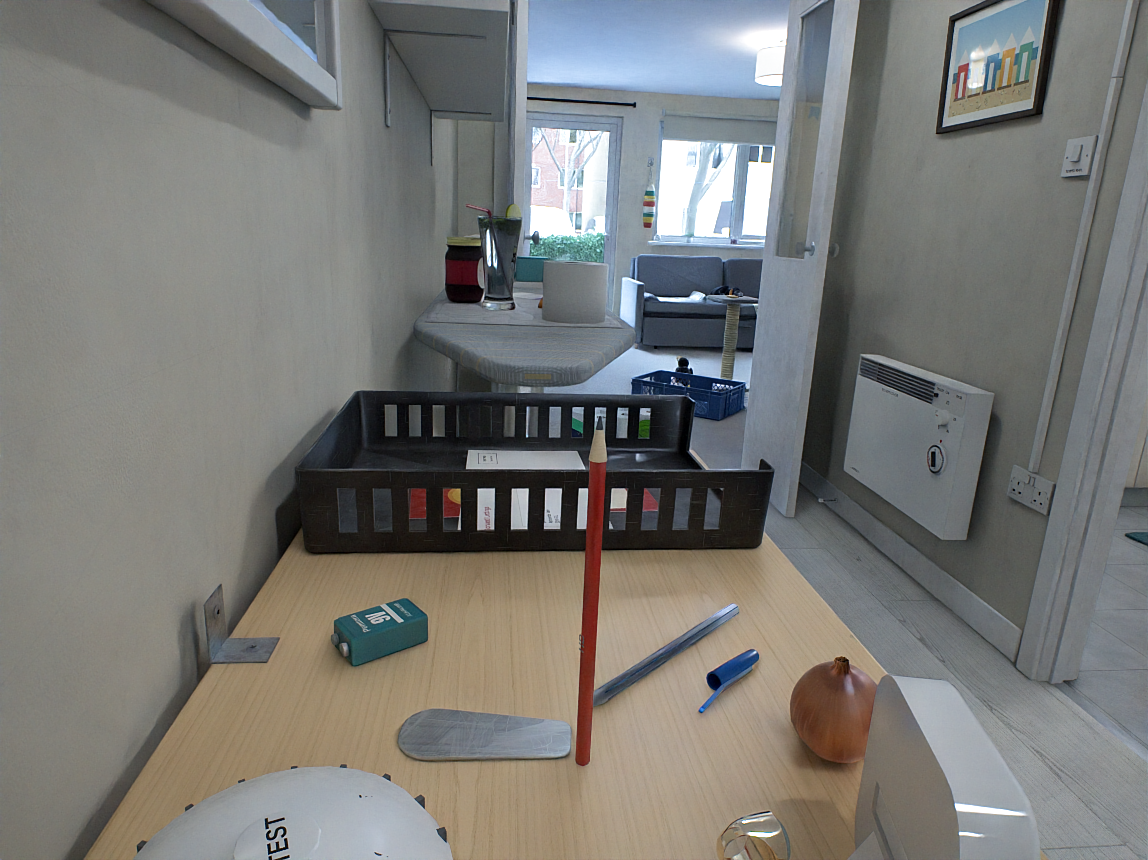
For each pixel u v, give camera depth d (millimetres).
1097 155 1649
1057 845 1330
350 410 702
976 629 2051
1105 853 1317
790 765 336
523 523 575
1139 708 1743
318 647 412
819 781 327
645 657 416
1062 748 1591
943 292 2239
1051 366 1777
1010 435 1939
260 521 510
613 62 5903
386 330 1078
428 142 1672
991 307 2021
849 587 2288
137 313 332
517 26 2275
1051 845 1330
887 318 2559
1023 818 200
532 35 5185
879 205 2623
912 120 2421
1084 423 1678
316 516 515
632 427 788
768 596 493
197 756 325
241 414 469
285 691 372
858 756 324
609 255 7520
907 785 238
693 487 542
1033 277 1864
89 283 293
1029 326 1875
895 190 2519
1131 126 1580
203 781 311
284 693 371
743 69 5948
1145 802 1444
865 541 2646
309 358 638
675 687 390
